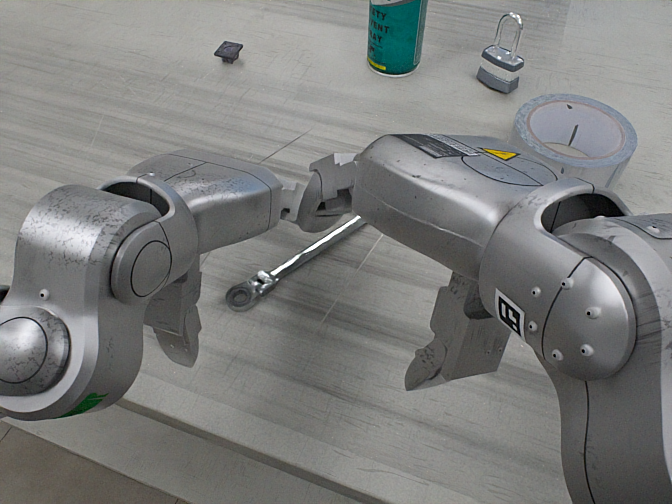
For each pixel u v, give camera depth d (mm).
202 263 443
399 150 224
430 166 208
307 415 360
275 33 677
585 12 711
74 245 221
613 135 487
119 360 237
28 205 485
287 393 370
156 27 686
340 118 566
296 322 407
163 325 319
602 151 506
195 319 333
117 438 953
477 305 227
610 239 149
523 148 471
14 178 508
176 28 685
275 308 415
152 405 365
